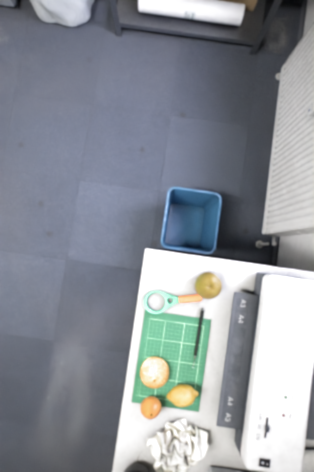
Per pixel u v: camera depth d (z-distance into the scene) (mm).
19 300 1566
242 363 630
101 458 1518
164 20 1559
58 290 1569
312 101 1106
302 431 574
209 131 1624
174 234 1585
